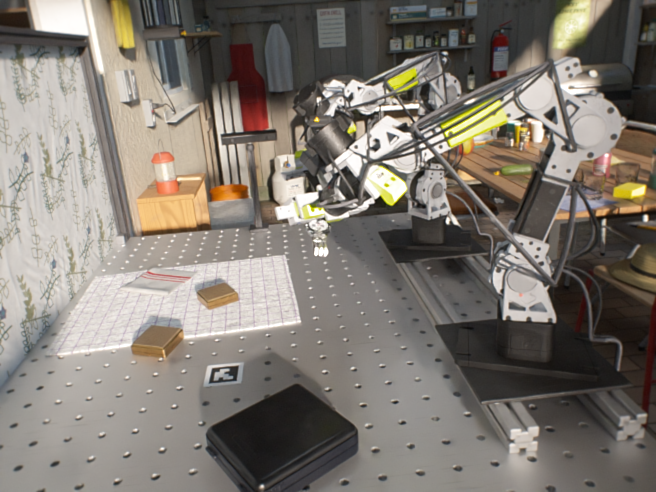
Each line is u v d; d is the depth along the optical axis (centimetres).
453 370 90.4
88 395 90.6
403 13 453.3
